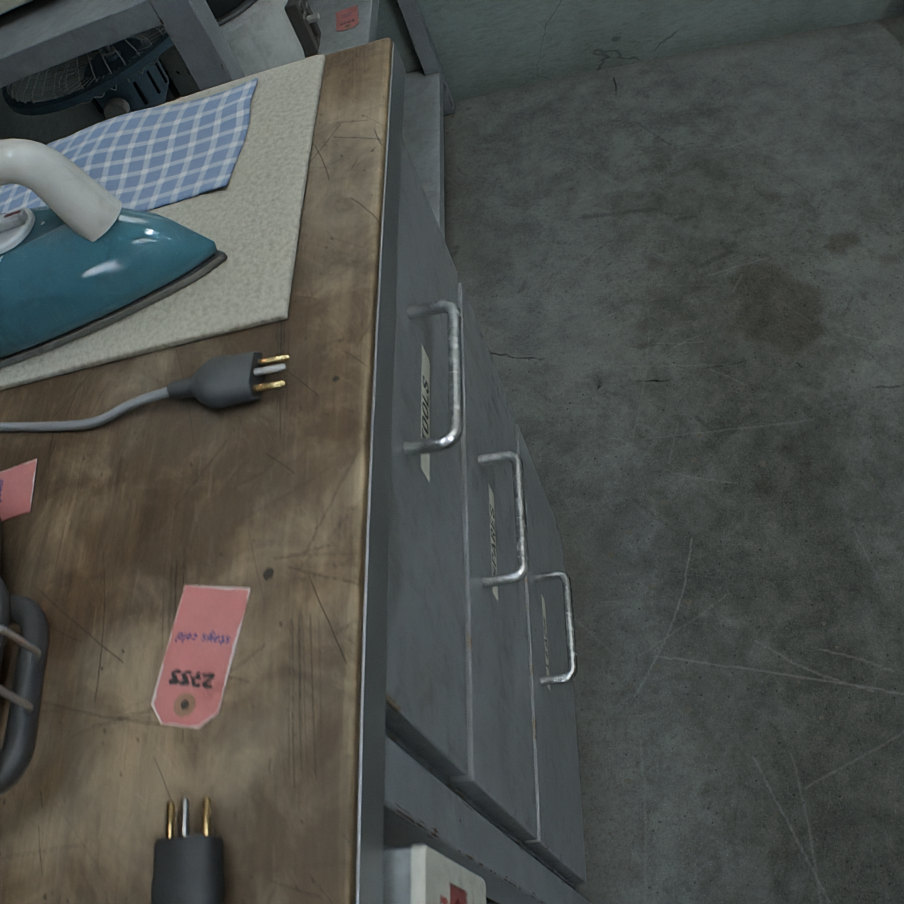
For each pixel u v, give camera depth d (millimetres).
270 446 518
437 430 711
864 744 1144
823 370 1471
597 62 2052
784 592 1292
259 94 722
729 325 1573
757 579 1315
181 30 807
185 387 542
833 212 1646
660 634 1313
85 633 483
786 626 1264
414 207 763
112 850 409
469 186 1957
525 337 1683
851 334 1493
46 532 532
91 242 572
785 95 1858
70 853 414
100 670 467
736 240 1673
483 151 2011
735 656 1263
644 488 1450
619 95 1997
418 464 642
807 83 1861
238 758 419
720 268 1647
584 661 1324
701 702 1242
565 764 1035
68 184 542
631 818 1183
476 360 913
